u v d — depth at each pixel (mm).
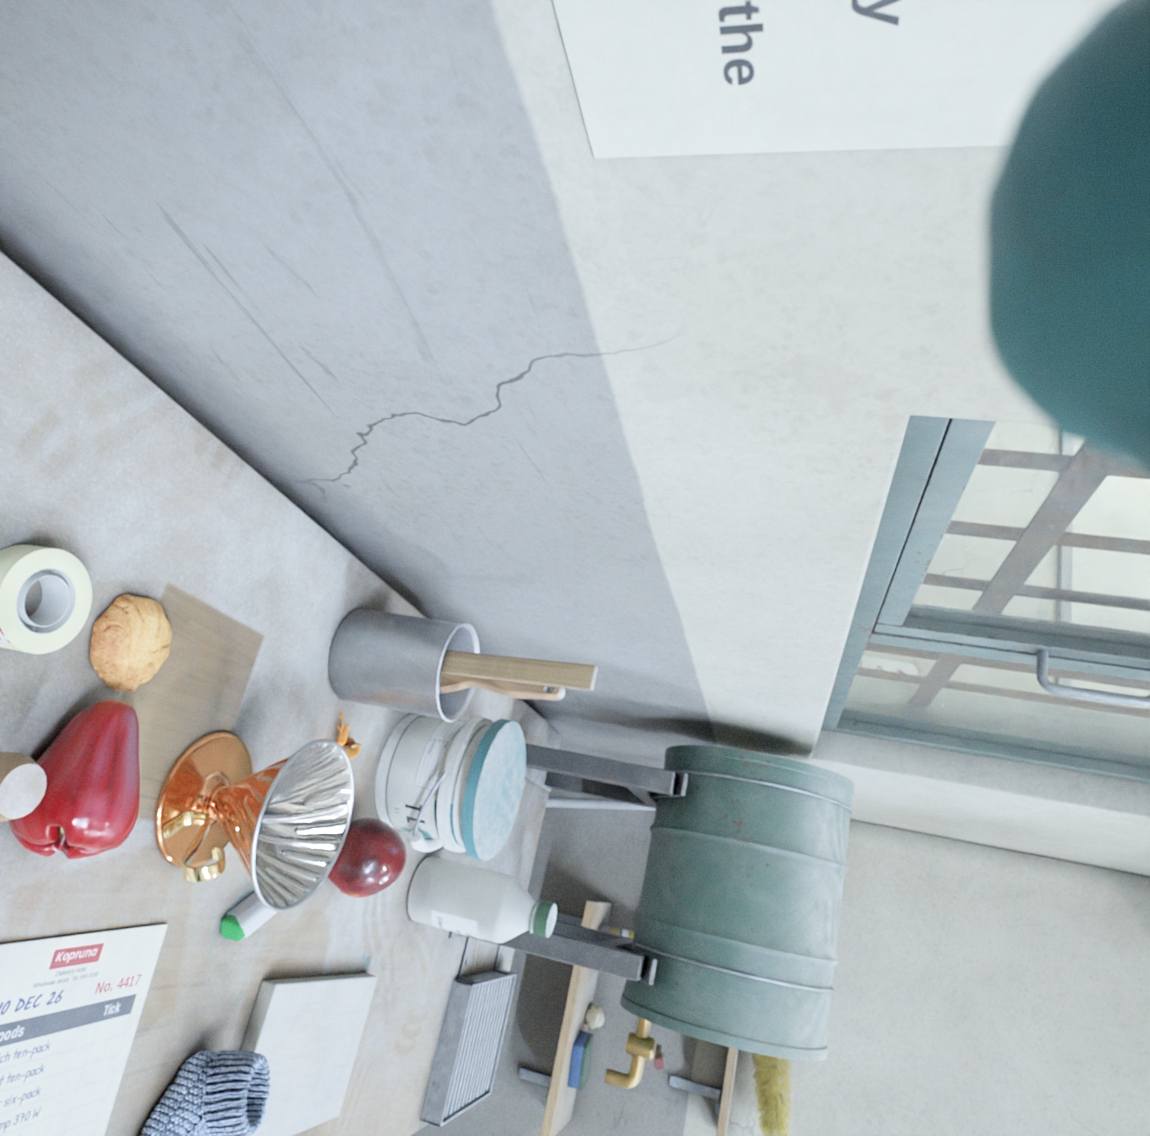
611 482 539
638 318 375
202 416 579
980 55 230
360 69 281
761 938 1018
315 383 498
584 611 821
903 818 1715
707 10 235
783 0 228
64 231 406
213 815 573
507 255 354
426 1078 1054
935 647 846
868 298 331
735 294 346
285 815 599
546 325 395
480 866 1154
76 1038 494
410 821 827
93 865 494
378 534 736
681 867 1085
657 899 1099
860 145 266
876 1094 1702
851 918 1833
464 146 303
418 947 979
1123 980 1684
